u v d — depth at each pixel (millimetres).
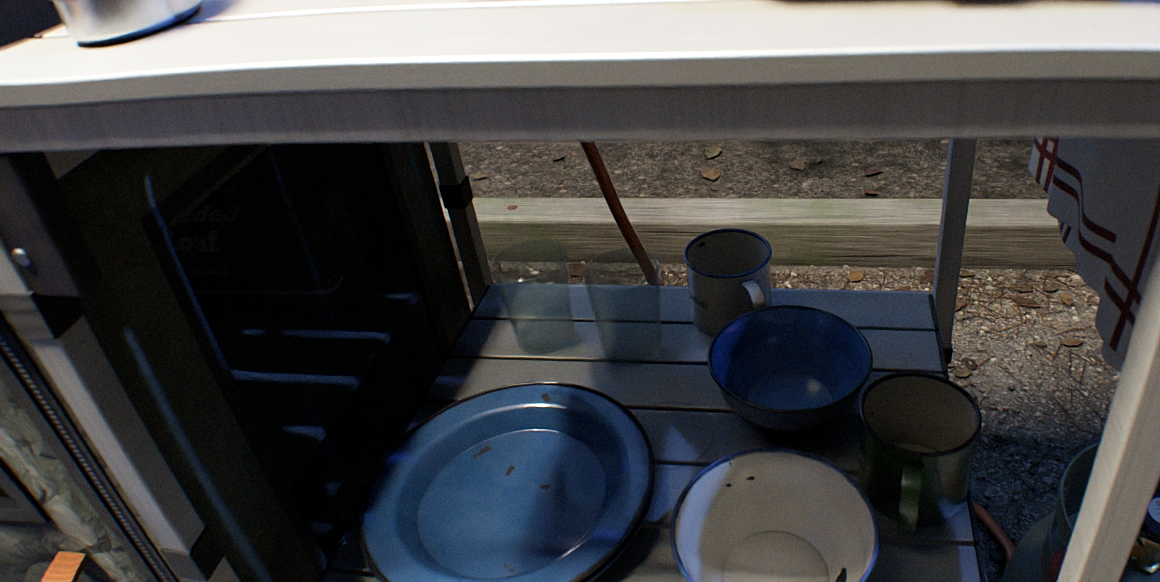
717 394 758
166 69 293
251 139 310
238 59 293
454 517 647
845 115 274
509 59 274
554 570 577
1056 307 1463
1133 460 341
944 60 255
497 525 637
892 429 682
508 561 608
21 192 342
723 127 282
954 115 269
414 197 824
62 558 527
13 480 489
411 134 300
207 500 530
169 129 312
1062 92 261
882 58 257
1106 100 260
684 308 874
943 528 619
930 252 1574
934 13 281
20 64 323
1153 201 433
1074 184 583
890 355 789
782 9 297
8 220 353
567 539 621
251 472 579
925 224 1544
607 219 1634
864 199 1630
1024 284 1520
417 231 831
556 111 287
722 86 274
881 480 614
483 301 911
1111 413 352
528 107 288
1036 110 265
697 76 268
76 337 403
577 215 1654
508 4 329
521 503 654
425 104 292
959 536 612
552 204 1700
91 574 548
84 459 467
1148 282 314
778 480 627
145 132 314
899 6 290
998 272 1564
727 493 622
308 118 302
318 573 662
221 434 546
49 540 529
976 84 263
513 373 804
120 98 301
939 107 269
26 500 499
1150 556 703
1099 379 1301
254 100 300
